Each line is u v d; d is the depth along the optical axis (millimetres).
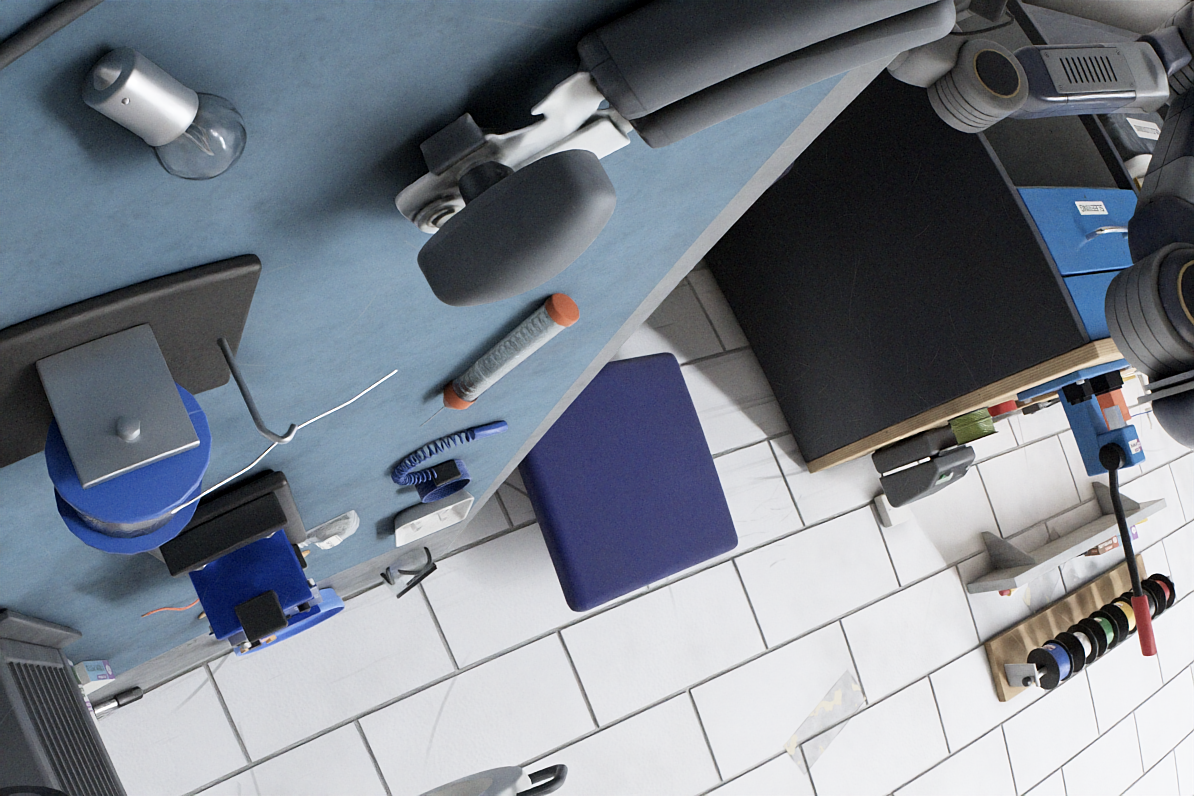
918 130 725
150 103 119
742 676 1478
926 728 1544
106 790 614
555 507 1217
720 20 130
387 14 129
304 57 137
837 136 862
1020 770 1594
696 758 1486
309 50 135
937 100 383
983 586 1466
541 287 343
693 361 1402
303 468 506
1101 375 830
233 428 379
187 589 716
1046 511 1532
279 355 315
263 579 512
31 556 417
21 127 122
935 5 113
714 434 1417
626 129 189
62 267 183
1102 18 853
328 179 196
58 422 218
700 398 1406
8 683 481
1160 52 270
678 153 236
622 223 292
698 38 136
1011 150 845
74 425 219
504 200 184
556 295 357
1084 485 1541
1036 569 1368
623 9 143
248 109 150
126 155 149
